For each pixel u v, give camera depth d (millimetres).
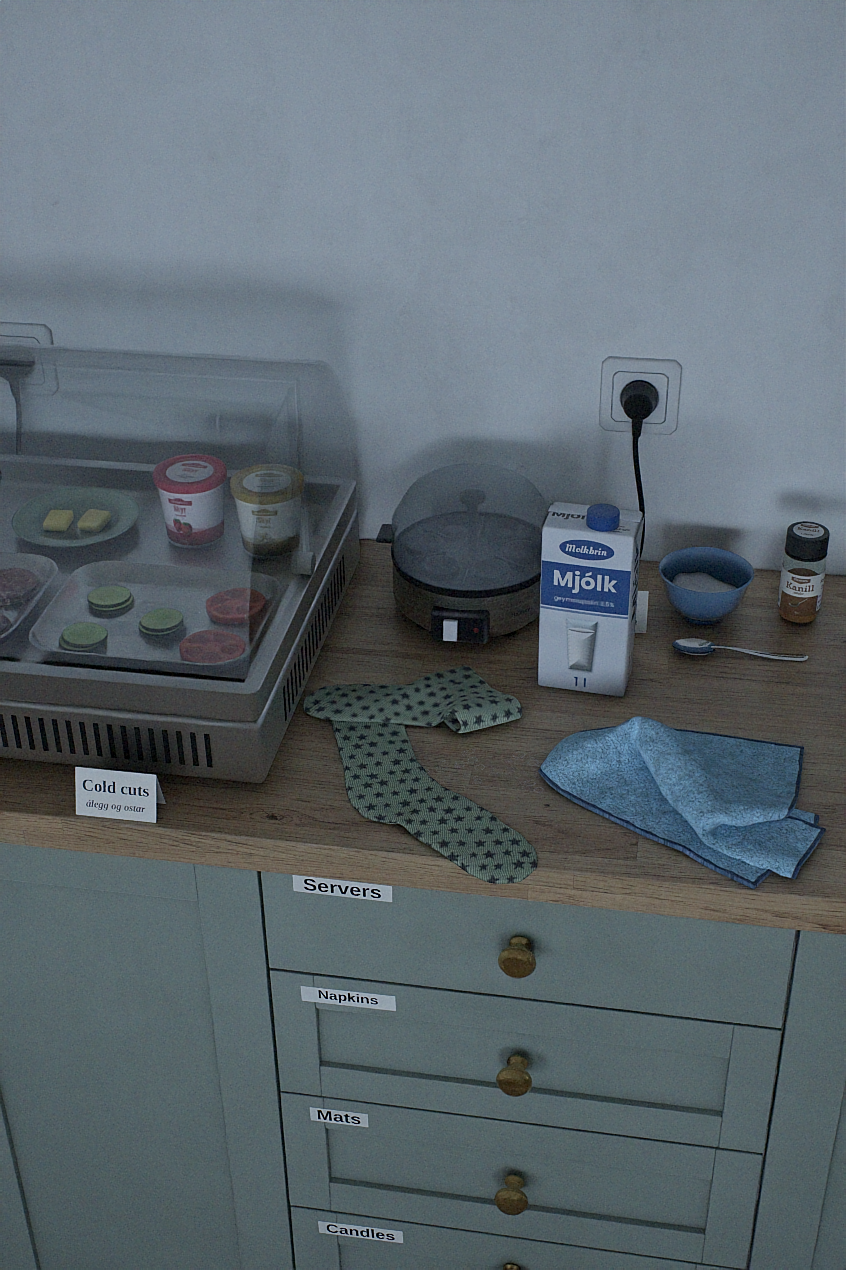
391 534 1704
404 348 1742
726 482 1760
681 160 1585
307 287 1724
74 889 1527
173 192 1694
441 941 1469
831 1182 1558
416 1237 1701
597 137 1587
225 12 1586
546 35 1545
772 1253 1616
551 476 1793
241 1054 1597
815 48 1509
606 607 1541
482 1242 1686
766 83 1533
